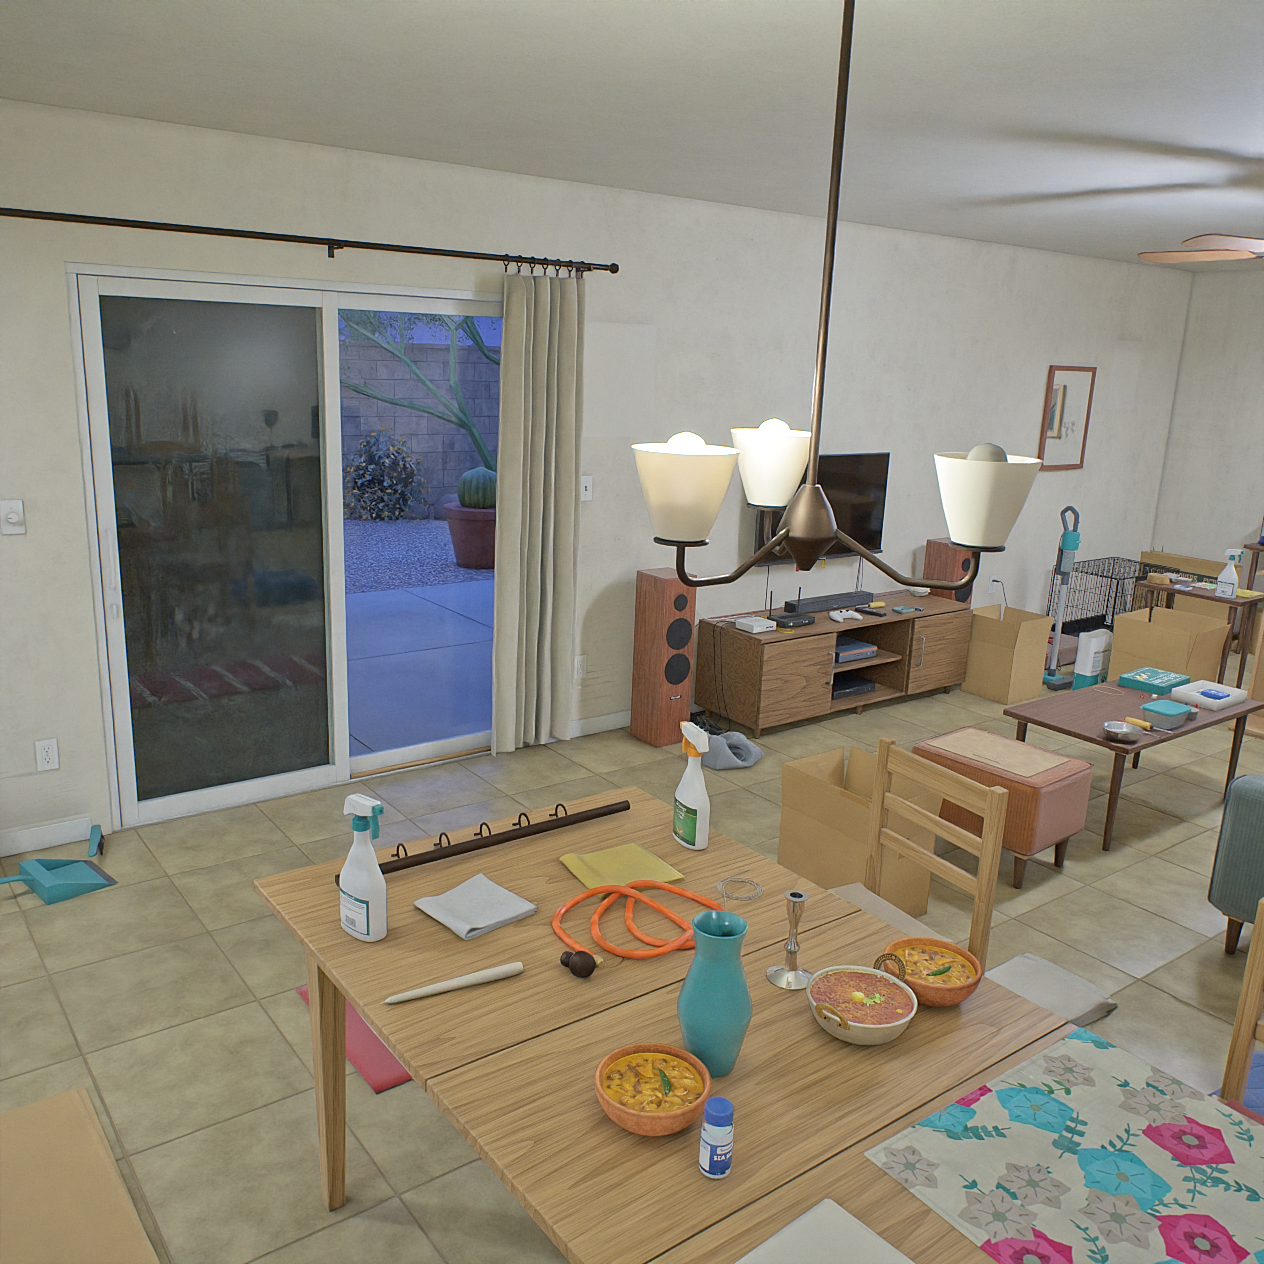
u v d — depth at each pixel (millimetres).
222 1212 2382
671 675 5200
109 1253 2254
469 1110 1600
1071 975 3355
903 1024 1769
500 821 2571
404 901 2187
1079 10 2179
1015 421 6926
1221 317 7670
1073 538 6349
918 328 6200
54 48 2800
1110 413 7546
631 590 5383
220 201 3887
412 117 3486
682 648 5208
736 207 5249
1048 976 3342
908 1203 1456
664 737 5265
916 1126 1602
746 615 5714
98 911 3590
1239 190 4244
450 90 3091
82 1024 3005
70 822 4041
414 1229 2357
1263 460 7563
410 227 4319
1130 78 2673
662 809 2674
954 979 1894
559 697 5118
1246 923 3812
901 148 3674
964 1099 1665
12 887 3722
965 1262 1364
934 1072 1728
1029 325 6796
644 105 3182
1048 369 7012
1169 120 3105
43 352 3665
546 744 5255
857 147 3687
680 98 3076
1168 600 6666
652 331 5117
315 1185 2468
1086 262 7002
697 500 1365
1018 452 7017
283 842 4130
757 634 5345
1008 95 2891
